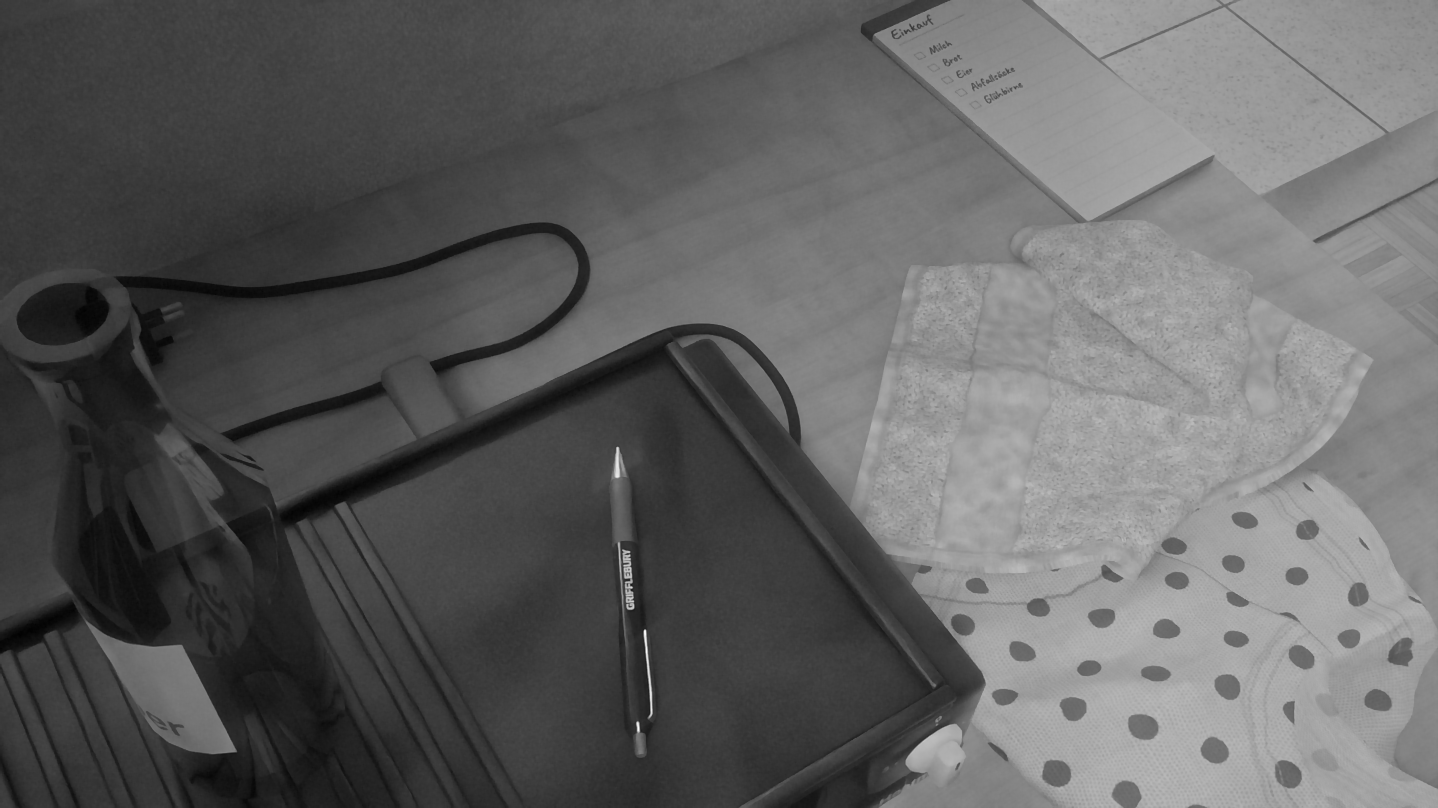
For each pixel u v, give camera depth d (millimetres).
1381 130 2063
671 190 856
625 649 559
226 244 831
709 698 560
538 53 856
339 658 561
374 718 547
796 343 792
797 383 776
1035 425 746
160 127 753
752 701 560
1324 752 643
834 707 561
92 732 536
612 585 587
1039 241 810
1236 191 883
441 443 619
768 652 573
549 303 798
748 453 625
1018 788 648
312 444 734
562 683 560
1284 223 869
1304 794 619
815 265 827
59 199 752
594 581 587
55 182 744
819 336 796
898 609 596
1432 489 759
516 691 557
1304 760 637
